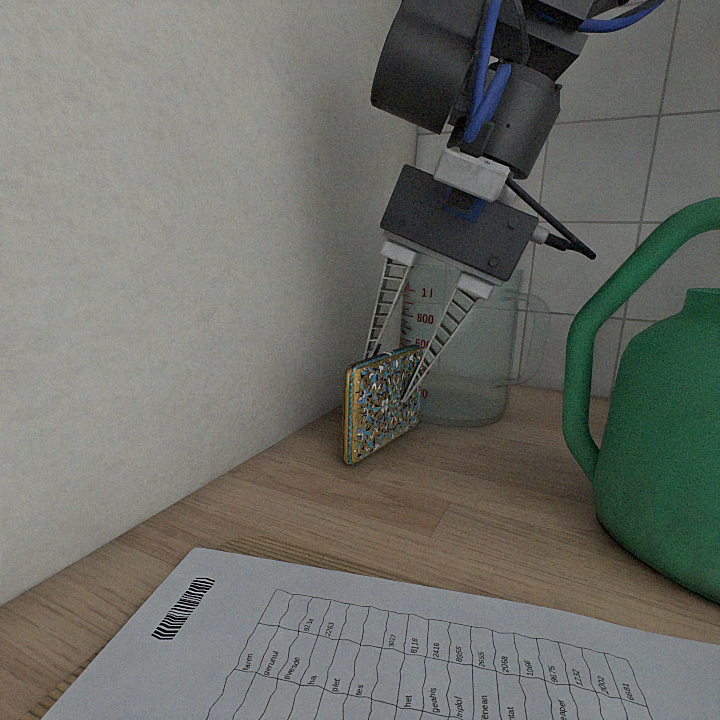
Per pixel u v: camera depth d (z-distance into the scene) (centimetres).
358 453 33.3
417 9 27.4
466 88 28.0
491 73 27.8
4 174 18.1
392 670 17.0
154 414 26.2
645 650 18.7
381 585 21.3
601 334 51.3
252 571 22.0
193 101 25.7
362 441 33.4
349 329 46.8
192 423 28.9
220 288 29.5
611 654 18.2
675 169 45.5
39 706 15.4
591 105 47.5
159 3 23.1
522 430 41.8
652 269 25.2
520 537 26.0
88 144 20.8
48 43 18.9
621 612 20.8
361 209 45.6
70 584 21.3
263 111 31.0
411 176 30.5
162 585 20.9
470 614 19.8
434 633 18.8
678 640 19.3
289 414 38.9
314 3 34.4
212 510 27.6
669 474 21.9
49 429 21.0
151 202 24.2
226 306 30.3
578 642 18.6
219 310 29.7
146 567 22.6
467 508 28.7
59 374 21.1
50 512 21.6
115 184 22.2
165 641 18.0
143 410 25.5
